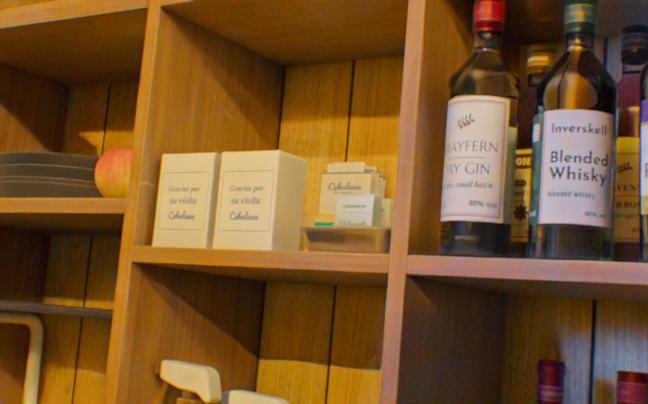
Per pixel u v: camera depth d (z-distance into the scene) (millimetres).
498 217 969
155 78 1212
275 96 1437
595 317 1150
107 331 1560
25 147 1617
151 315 1203
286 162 1119
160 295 1218
